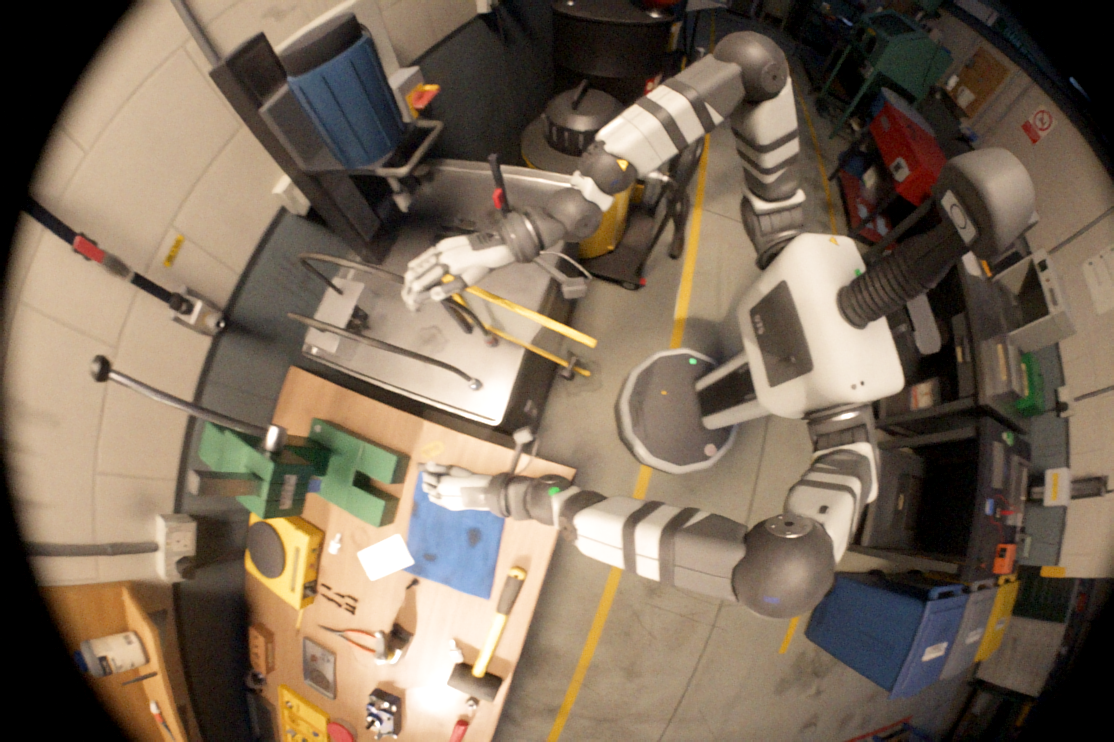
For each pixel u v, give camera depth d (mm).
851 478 275
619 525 305
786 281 438
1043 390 595
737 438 1539
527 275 781
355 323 689
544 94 1621
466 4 662
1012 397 630
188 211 286
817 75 2210
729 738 1083
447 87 847
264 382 592
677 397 1333
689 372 1360
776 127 306
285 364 653
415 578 561
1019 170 72
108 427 190
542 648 1270
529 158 1061
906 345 376
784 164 359
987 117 689
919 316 362
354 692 467
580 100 924
